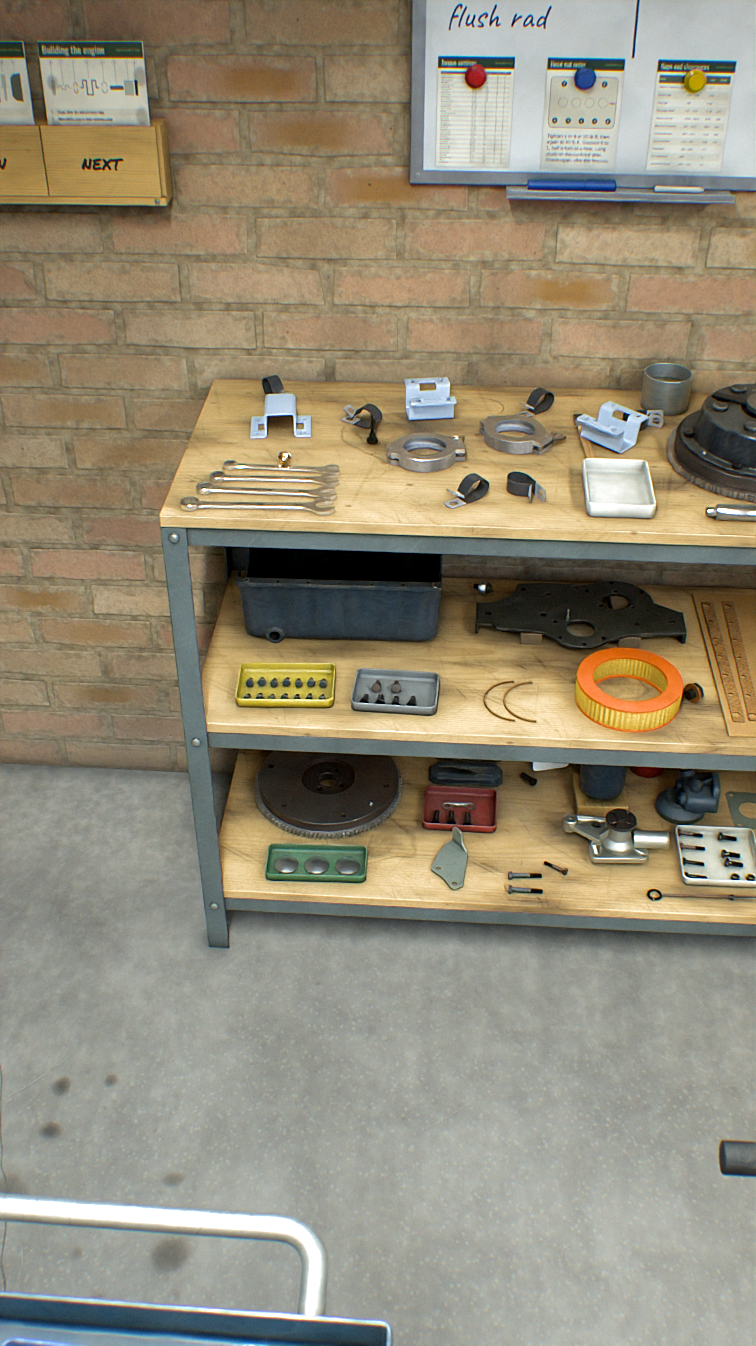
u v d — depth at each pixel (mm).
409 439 1865
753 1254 1792
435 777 2375
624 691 2008
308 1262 948
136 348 2075
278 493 1773
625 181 1849
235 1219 971
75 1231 1826
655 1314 1726
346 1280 1768
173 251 1974
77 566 2333
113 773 2614
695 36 1727
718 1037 2088
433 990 2170
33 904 2329
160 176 1863
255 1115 1978
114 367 2096
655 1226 1828
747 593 2226
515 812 2313
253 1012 2135
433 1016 2127
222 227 1947
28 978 2193
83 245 1979
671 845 2244
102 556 2316
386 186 1892
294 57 1795
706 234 1899
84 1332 939
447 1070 2042
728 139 1803
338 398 2023
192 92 1832
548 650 2095
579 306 1978
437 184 1884
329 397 2026
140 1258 1794
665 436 1914
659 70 1756
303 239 1948
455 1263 1786
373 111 1832
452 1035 2096
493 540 1724
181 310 2031
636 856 2188
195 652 1867
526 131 1818
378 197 1902
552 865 2196
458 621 2162
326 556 2196
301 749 1968
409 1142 1939
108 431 2168
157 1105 1993
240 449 1886
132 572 2333
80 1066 2051
